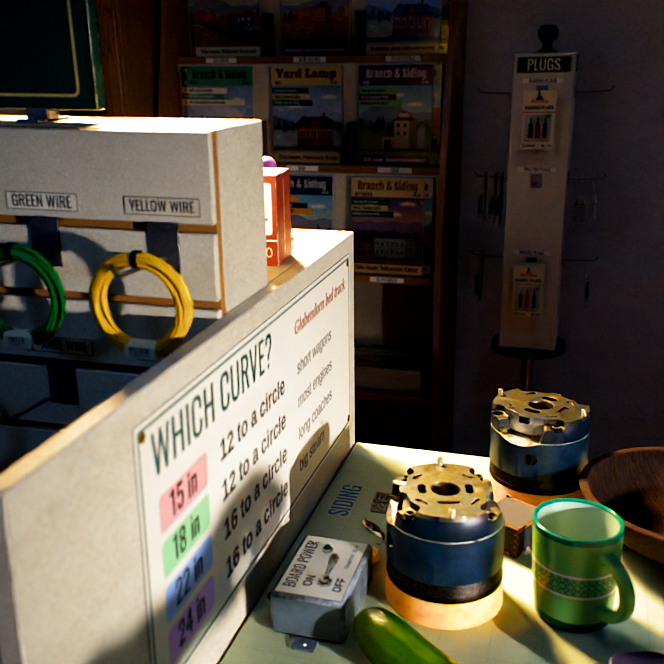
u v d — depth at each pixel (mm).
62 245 895
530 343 2436
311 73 2557
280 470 1023
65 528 602
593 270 2660
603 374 2744
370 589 993
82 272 898
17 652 569
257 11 2627
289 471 1055
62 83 920
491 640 908
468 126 2642
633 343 2690
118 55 2475
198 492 805
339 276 1203
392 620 854
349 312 1268
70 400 946
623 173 2557
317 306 1115
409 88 2480
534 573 935
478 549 902
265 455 970
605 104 2518
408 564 920
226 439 859
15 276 923
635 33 2446
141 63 2594
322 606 895
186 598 798
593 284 2672
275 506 1015
